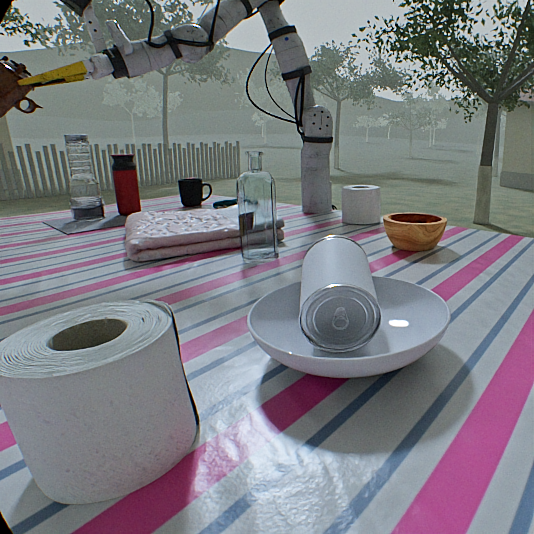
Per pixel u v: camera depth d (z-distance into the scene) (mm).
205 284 561
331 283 351
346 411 313
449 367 390
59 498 189
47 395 169
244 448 258
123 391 194
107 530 180
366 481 243
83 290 498
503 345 441
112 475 196
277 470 243
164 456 222
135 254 626
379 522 212
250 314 362
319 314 361
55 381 168
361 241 870
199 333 414
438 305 434
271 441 269
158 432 217
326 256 396
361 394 337
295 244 817
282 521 205
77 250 689
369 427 296
